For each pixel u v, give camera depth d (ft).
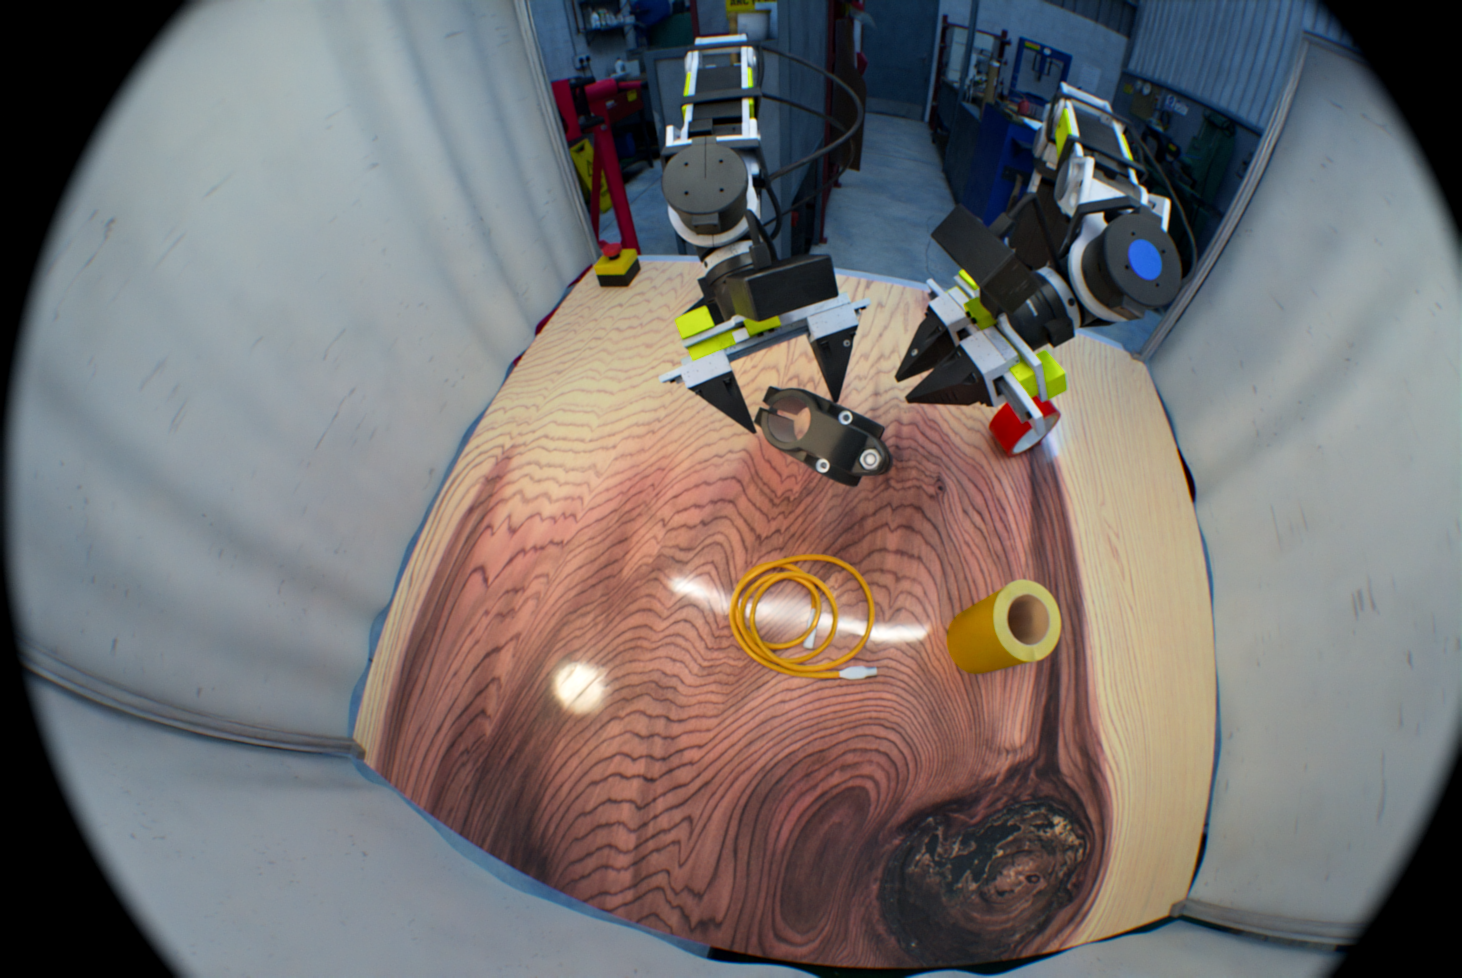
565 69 7.204
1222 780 0.840
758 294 0.846
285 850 0.382
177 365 0.415
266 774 0.611
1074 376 2.041
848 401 1.971
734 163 0.782
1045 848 0.977
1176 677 1.195
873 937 0.901
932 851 1.053
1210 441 1.508
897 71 11.892
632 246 5.491
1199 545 1.476
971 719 1.276
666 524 1.708
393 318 1.356
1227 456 1.377
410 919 0.521
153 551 0.373
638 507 1.751
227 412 0.668
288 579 1.017
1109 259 0.556
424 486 1.756
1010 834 1.037
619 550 1.662
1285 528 0.898
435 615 1.534
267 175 0.491
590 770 1.252
